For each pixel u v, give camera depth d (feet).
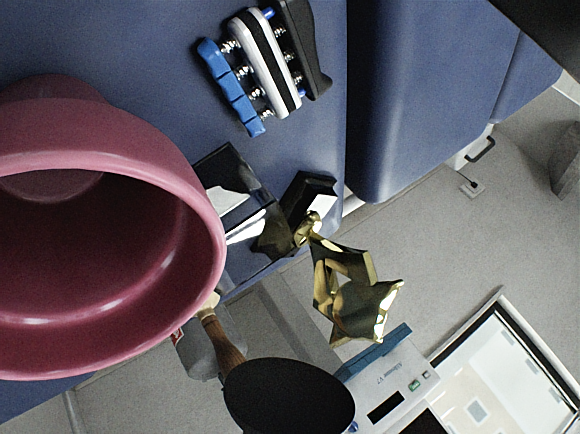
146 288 0.594
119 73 0.585
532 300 5.043
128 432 4.775
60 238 0.613
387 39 0.958
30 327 0.480
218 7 0.595
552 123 5.883
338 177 1.299
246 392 0.316
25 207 0.591
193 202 0.360
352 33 1.054
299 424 0.299
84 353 0.508
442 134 1.534
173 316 0.549
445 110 1.384
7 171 0.215
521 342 4.963
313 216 1.177
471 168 6.943
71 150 0.245
